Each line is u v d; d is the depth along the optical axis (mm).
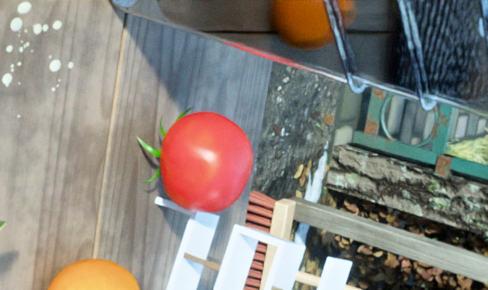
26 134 511
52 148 531
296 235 2492
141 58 577
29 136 513
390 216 2514
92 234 580
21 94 500
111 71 557
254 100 699
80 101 541
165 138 578
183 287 617
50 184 537
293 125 2342
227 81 663
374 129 2502
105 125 565
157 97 600
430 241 2220
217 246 706
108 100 561
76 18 521
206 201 574
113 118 570
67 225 558
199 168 563
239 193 582
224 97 665
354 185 2525
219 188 568
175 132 574
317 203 2407
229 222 712
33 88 507
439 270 2481
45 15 501
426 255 2203
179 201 581
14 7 481
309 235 2567
